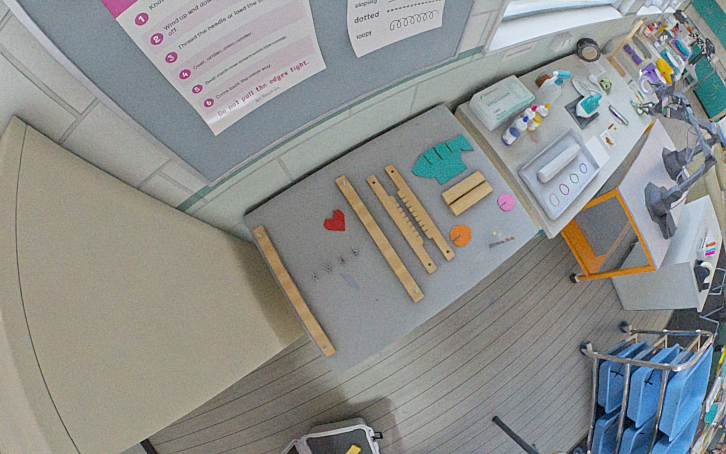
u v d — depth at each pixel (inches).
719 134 20.03
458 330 58.42
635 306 52.96
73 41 5.08
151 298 12.21
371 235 28.57
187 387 10.68
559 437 50.05
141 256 13.17
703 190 45.45
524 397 53.96
